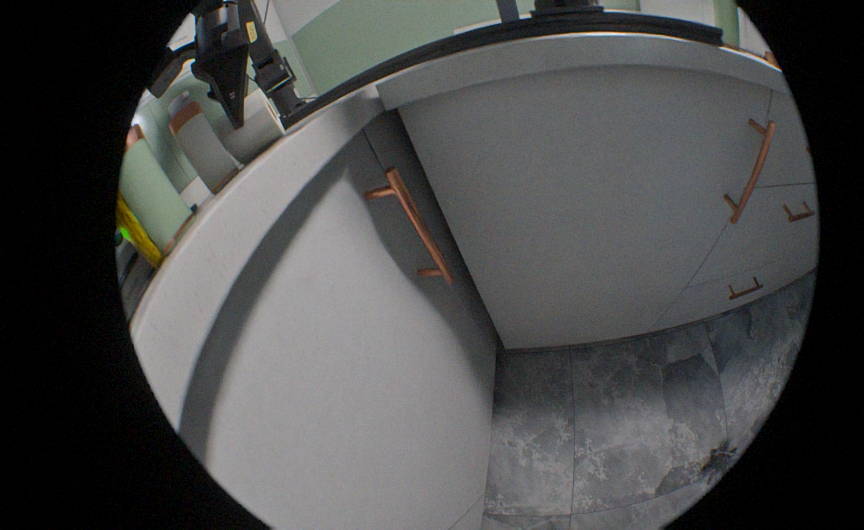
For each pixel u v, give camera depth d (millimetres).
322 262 153
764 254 290
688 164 212
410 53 228
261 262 104
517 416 642
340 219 176
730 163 189
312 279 141
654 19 114
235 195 78
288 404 96
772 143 137
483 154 252
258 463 57
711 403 393
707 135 178
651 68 152
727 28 94
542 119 215
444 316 362
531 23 167
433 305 329
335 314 157
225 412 56
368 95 190
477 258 387
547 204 292
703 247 308
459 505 265
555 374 708
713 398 400
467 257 387
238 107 141
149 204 54
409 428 210
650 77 158
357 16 526
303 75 661
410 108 220
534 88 193
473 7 511
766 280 365
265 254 108
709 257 325
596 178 254
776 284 380
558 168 253
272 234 114
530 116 214
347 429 133
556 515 353
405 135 301
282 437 81
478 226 333
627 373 618
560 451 515
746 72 93
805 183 132
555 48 149
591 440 508
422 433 232
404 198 205
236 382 70
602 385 624
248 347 84
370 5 502
